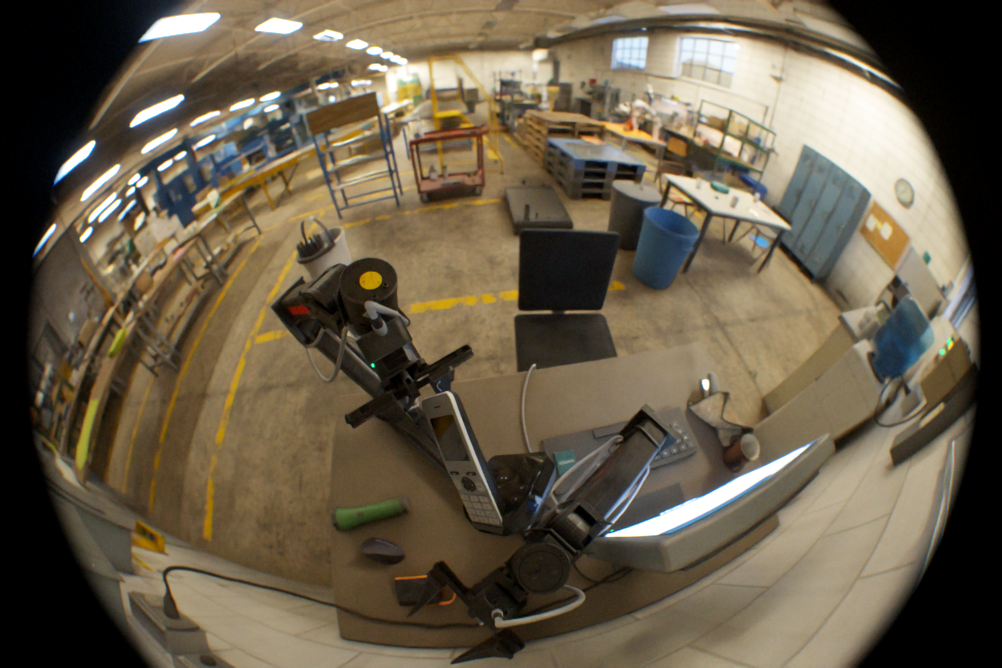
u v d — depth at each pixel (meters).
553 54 8.892
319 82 7.432
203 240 2.063
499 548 0.549
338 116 2.091
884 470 0.189
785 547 0.324
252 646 0.178
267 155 5.244
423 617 0.437
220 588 0.398
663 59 3.746
